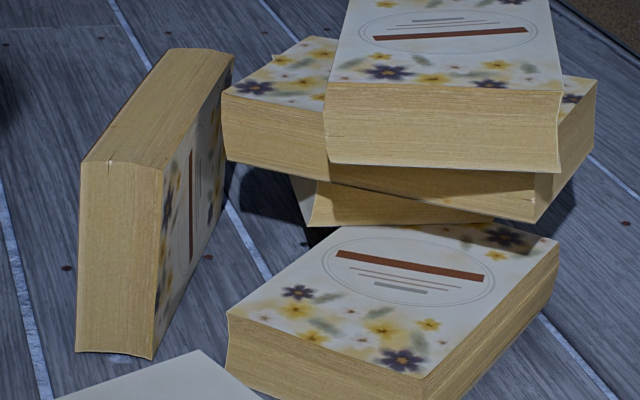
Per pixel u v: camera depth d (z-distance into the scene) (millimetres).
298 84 735
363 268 716
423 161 632
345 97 623
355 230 755
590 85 733
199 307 748
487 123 622
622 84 1131
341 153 635
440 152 630
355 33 686
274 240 827
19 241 806
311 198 755
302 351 650
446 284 707
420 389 622
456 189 680
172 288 721
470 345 665
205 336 720
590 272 817
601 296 790
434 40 676
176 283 731
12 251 799
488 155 628
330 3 1283
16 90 1026
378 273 712
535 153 626
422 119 624
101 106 1008
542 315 771
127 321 685
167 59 787
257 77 744
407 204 759
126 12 1216
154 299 678
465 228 766
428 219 766
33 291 752
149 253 667
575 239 856
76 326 689
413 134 628
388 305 683
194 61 783
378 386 634
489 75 630
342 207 753
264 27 1203
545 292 759
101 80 1057
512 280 715
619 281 809
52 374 679
